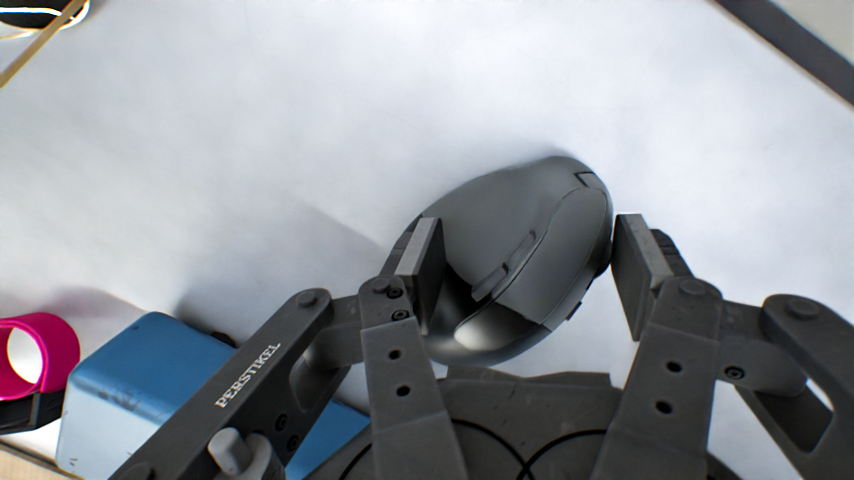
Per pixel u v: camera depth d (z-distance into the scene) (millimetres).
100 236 211
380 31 152
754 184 161
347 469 64
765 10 148
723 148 157
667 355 69
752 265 177
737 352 85
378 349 78
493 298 118
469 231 153
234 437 70
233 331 231
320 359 105
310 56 159
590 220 117
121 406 178
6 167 199
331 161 178
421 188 179
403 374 72
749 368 86
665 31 142
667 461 51
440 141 168
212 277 215
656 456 52
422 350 76
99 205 203
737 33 140
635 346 203
